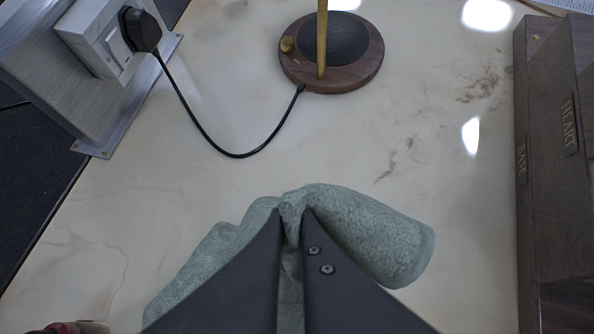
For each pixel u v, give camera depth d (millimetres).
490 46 449
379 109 410
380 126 399
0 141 416
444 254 326
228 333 66
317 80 414
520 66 408
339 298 76
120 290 325
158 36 362
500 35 457
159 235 349
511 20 470
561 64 321
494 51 445
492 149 377
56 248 348
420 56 447
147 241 347
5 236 357
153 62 452
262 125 408
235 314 71
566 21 331
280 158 385
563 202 272
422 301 307
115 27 322
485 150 376
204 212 359
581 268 237
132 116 419
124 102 415
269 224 111
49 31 303
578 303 274
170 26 501
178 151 396
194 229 350
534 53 381
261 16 501
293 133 400
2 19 308
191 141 402
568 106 294
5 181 389
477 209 345
